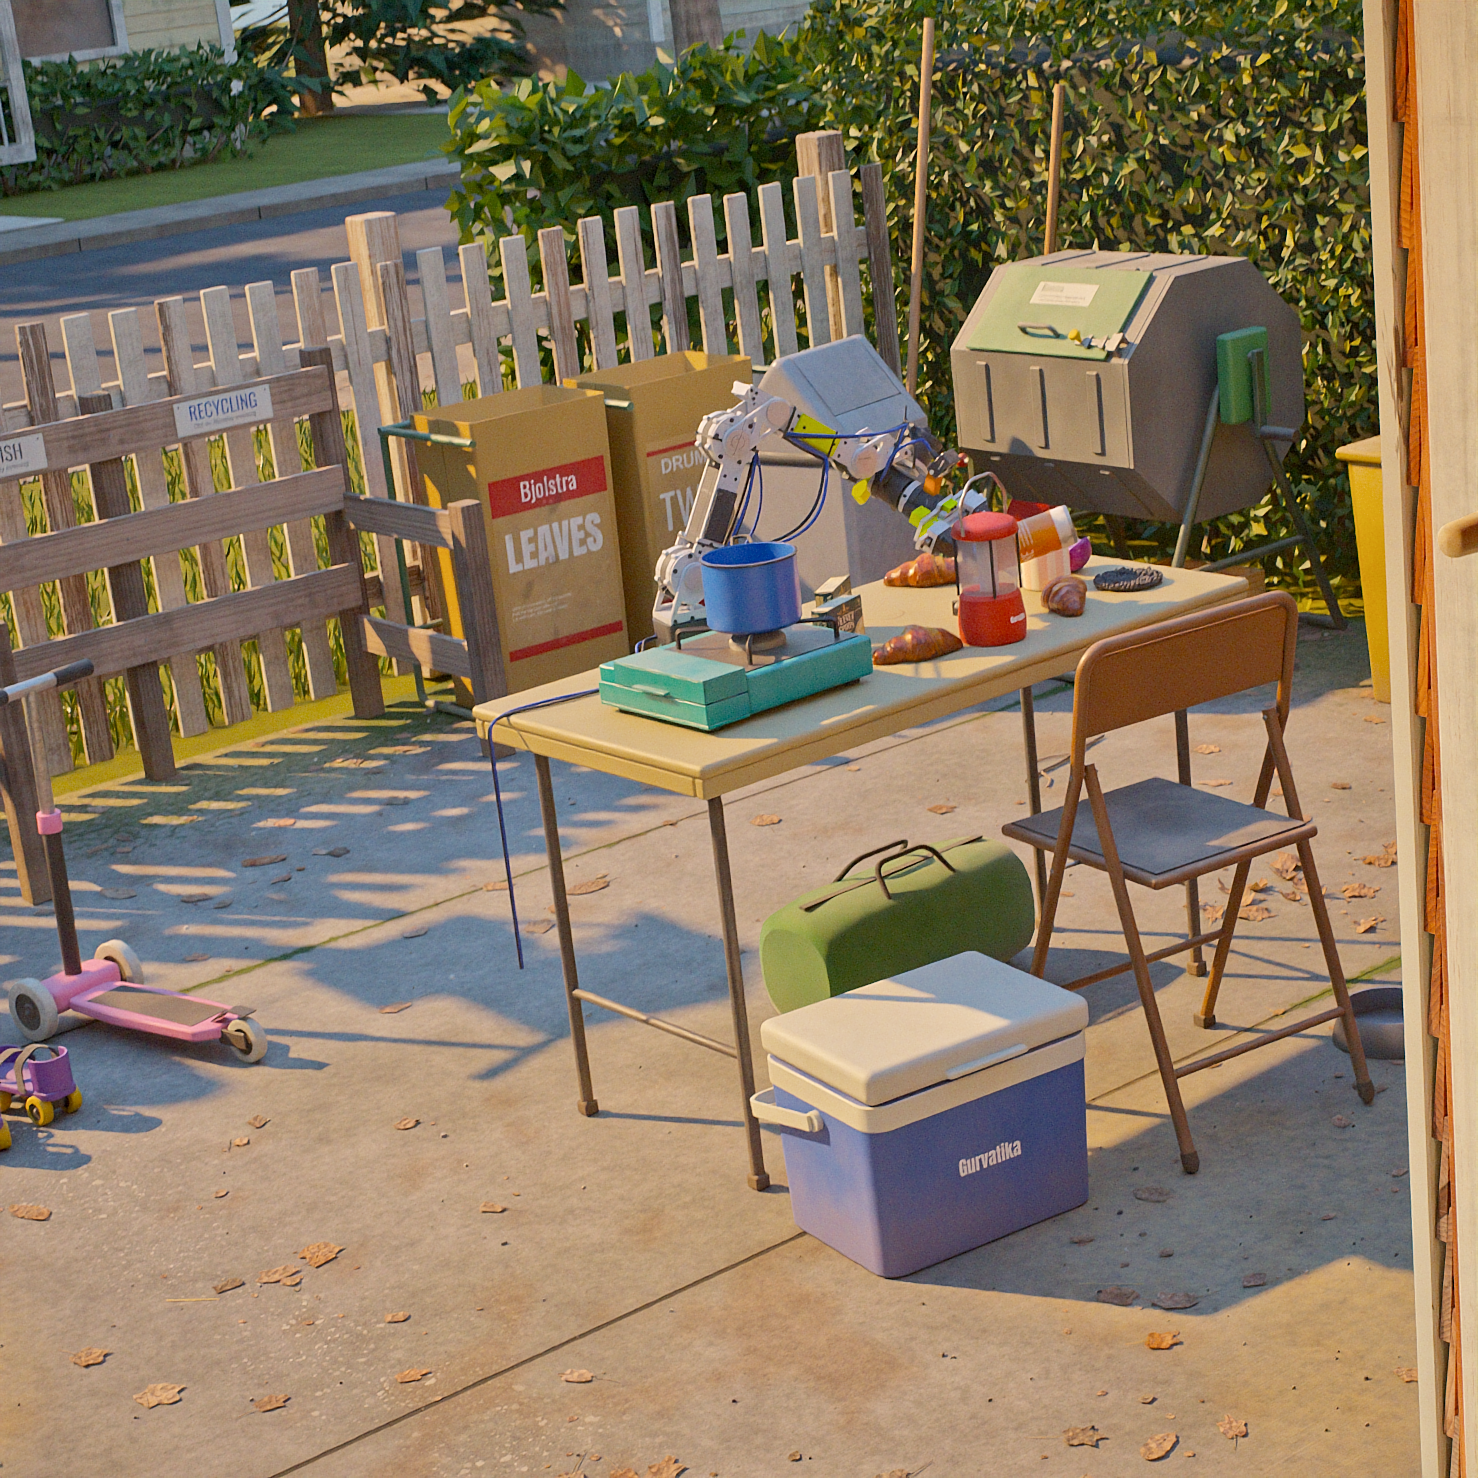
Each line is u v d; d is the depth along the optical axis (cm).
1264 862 556.6
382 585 739.9
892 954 490.7
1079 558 494.5
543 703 454.0
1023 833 451.2
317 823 649.1
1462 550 176.5
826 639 442.7
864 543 676.7
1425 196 199.1
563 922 466.2
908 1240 408.1
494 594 700.9
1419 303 204.2
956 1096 406.4
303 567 723.9
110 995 536.7
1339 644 696.4
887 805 616.1
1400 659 214.8
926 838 592.5
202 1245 445.5
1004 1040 408.9
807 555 683.6
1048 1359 383.1
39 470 660.8
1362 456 626.8
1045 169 780.6
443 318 736.2
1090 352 661.4
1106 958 518.0
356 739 712.5
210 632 694.9
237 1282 431.3
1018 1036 410.1
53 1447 390.1
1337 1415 361.8
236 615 698.5
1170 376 662.3
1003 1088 411.0
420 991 540.4
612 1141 465.7
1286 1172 428.2
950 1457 362.4
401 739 707.9
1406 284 206.5
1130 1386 374.1
